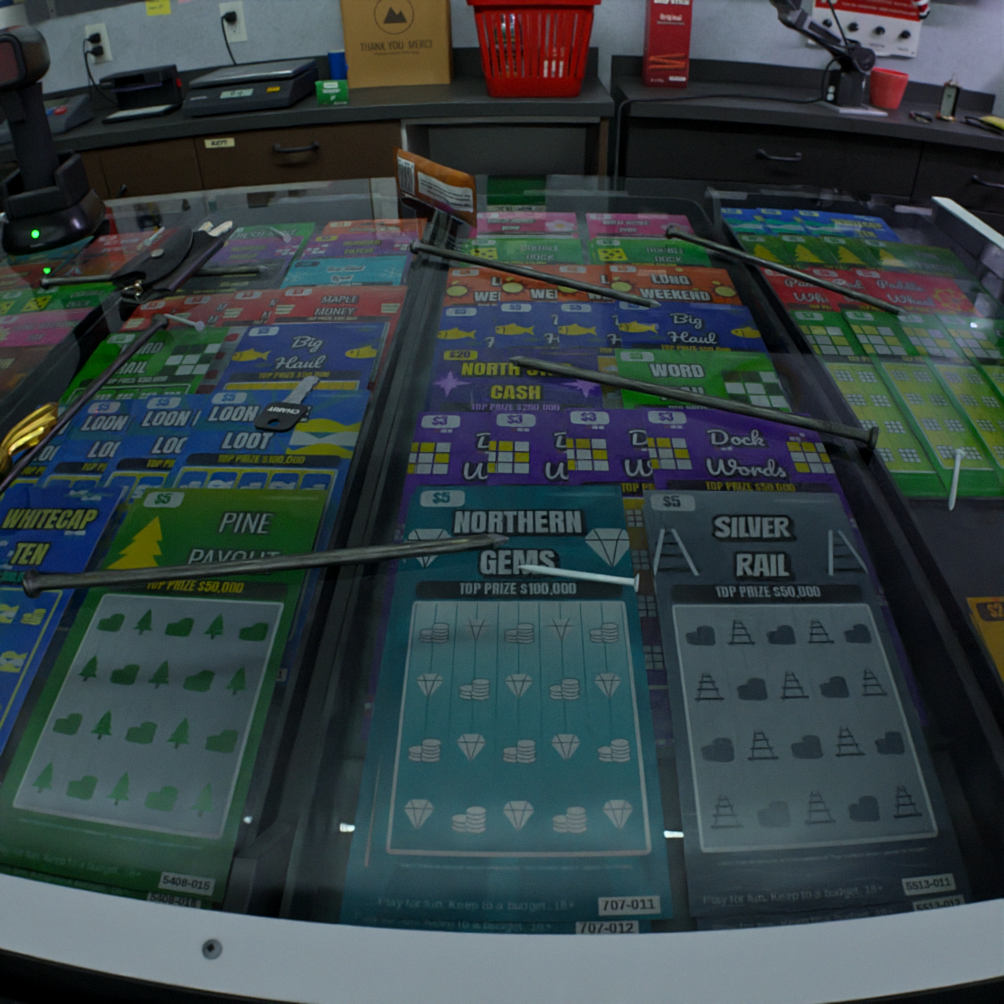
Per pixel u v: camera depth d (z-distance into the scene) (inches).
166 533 13.47
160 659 11.41
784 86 73.18
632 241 25.13
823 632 11.51
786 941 6.38
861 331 19.55
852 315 20.18
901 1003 6.21
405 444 16.45
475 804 9.68
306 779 9.47
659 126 63.11
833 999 5.87
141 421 16.48
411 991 6.17
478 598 12.25
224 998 6.31
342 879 9.10
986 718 9.71
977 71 69.77
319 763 9.36
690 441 15.39
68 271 25.49
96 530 13.56
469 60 73.39
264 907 7.55
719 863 8.94
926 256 24.64
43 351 19.74
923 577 12.06
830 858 8.85
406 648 11.56
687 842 9.18
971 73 70.02
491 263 19.09
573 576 10.39
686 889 8.88
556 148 79.81
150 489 14.36
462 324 19.98
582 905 8.64
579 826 9.41
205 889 8.75
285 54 73.52
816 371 17.63
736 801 9.55
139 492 14.75
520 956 6.43
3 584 12.56
